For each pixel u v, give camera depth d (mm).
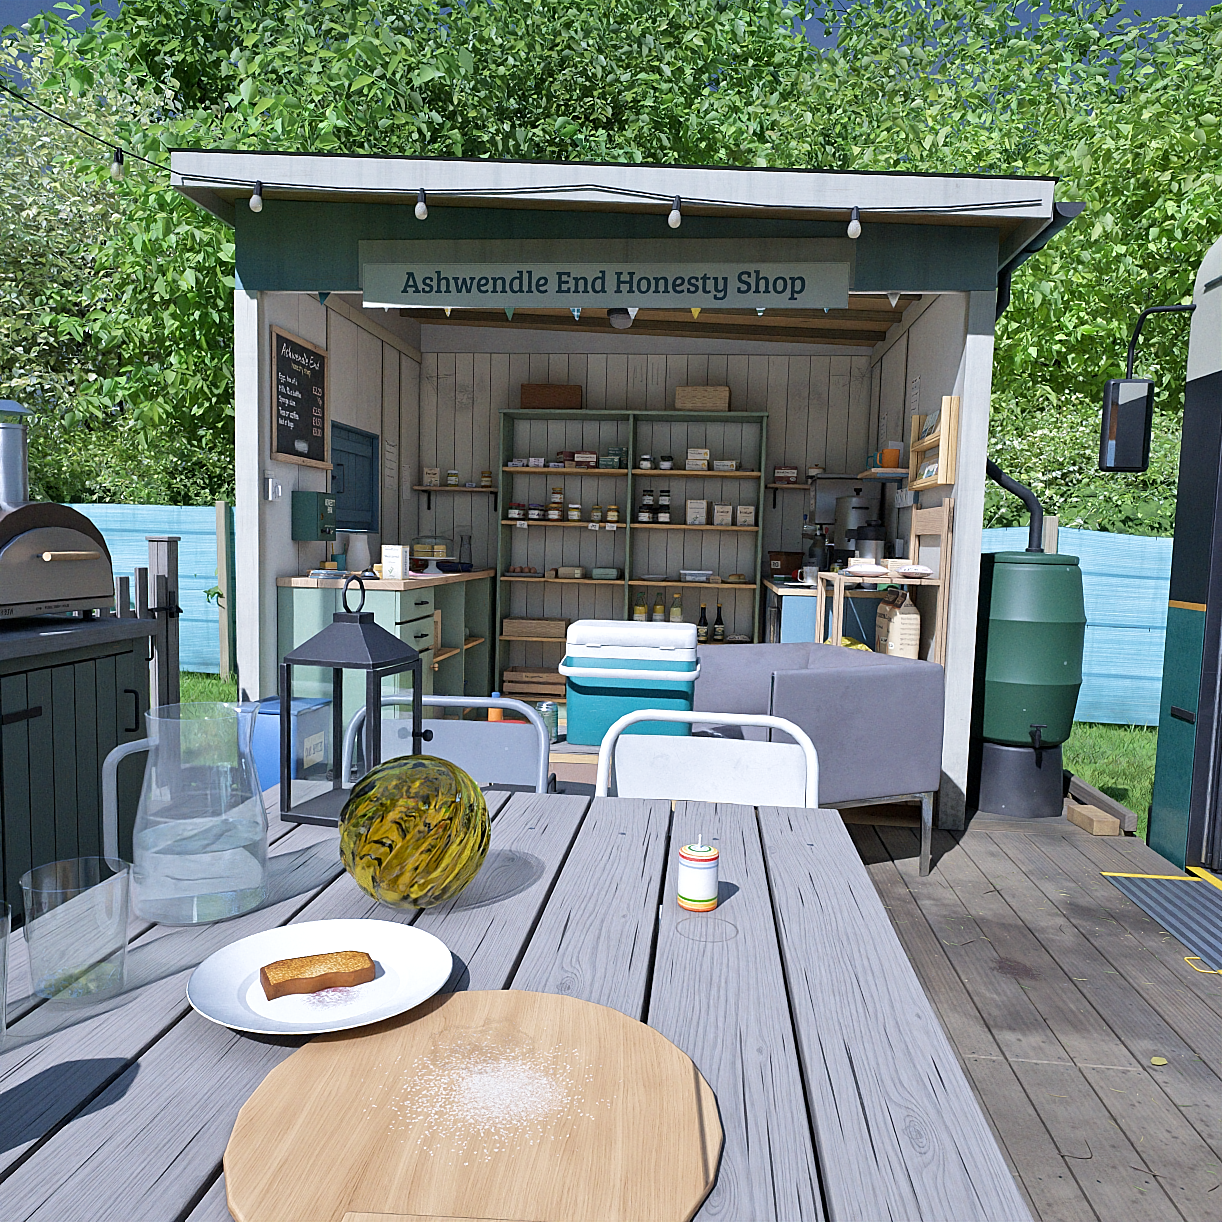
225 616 8864
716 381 5878
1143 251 8239
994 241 3568
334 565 4472
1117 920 2899
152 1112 599
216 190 3785
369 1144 561
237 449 3945
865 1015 748
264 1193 517
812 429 5842
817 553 5724
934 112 6976
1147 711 7633
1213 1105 1934
